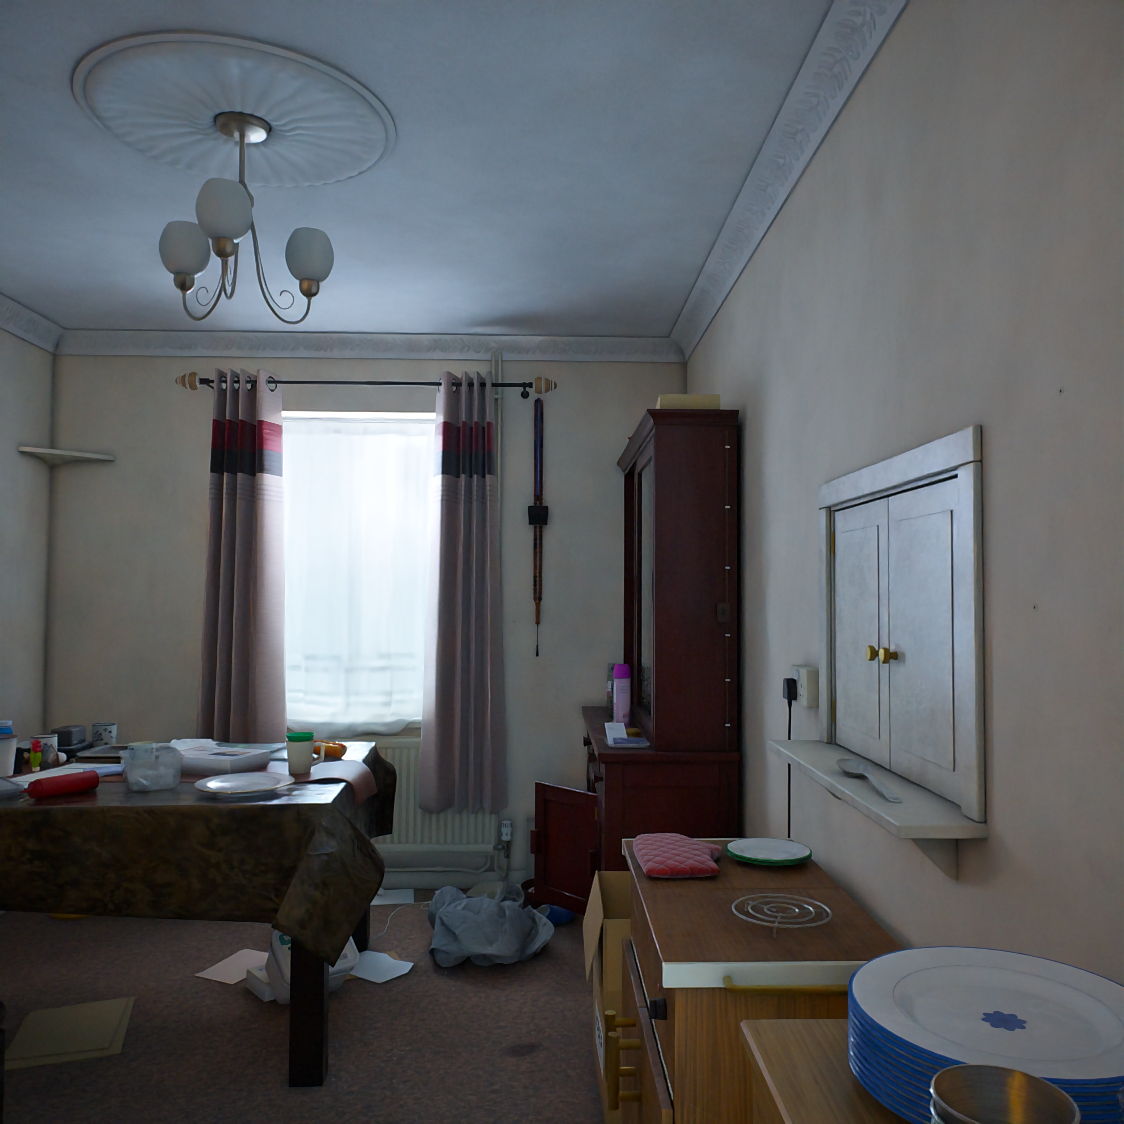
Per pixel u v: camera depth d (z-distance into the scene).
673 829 3.014
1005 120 1.337
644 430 3.274
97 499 4.224
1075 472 1.155
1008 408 1.323
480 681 4.153
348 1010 2.965
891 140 1.778
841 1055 0.943
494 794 4.044
